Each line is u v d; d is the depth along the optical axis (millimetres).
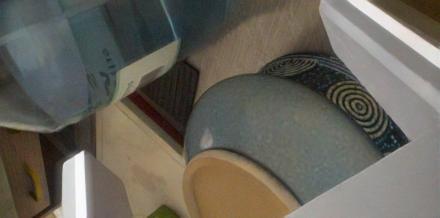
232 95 427
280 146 388
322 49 478
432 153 65
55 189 1134
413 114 97
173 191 790
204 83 644
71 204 113
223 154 411
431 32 400
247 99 413
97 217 112
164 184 800
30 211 997
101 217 114
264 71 502
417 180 63
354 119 394
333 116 380
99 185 124
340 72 455
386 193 64
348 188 67
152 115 758
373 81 112
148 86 736
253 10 517
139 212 941
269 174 387
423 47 92
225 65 595
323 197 68
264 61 544
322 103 387
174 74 672
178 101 695
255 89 413
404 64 92
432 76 86
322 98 393
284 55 511
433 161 64
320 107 384
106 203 122
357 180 67
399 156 66
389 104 110
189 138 485
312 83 443
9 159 836
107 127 848
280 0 485
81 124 1022
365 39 103
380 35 101
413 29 402
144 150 790
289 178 385
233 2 532
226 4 541
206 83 640
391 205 63
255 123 402
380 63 98
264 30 520
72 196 115
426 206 61
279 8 491
